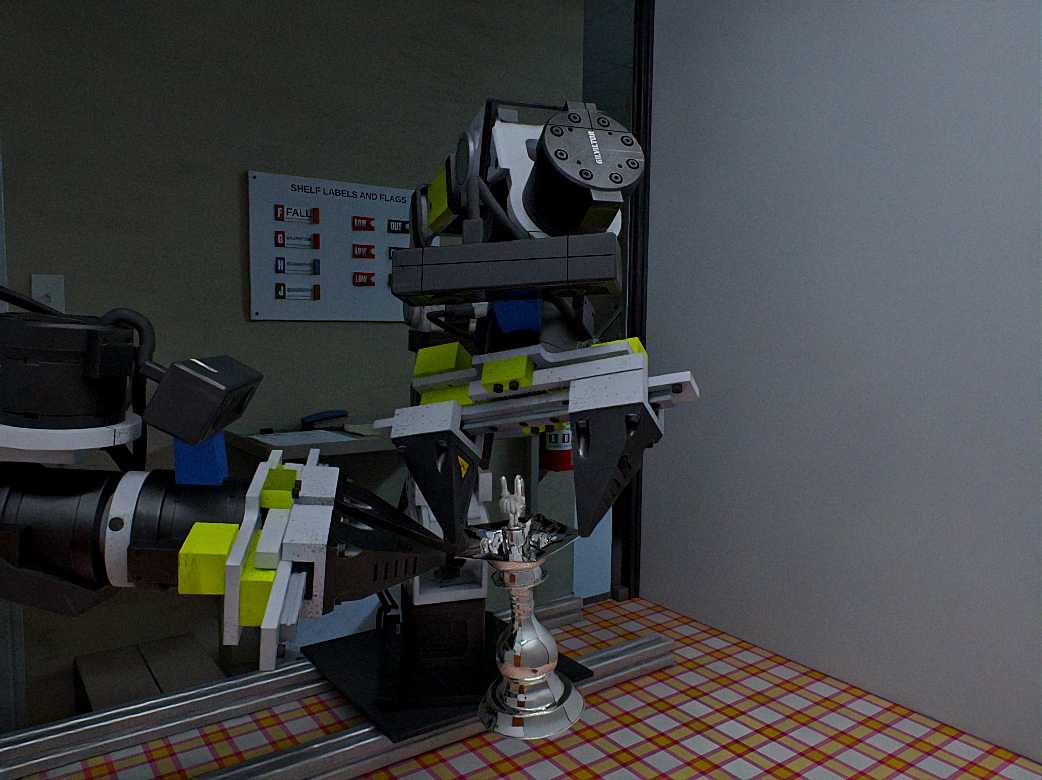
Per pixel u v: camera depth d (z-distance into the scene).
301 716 0.779
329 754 0.659
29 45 1.891
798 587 0.909
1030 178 0.696
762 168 0.925
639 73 1.054
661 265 1.064
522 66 2.729
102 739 0.709
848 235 0.840
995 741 0.741
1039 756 0.710
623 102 5.399
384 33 2.420
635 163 0.442
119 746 0.713
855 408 0.842
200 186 2.143
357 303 2.426
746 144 0.942
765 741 0.743
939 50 0.755
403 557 0.402
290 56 2.258
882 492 0.821
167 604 2.179
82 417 0.367
